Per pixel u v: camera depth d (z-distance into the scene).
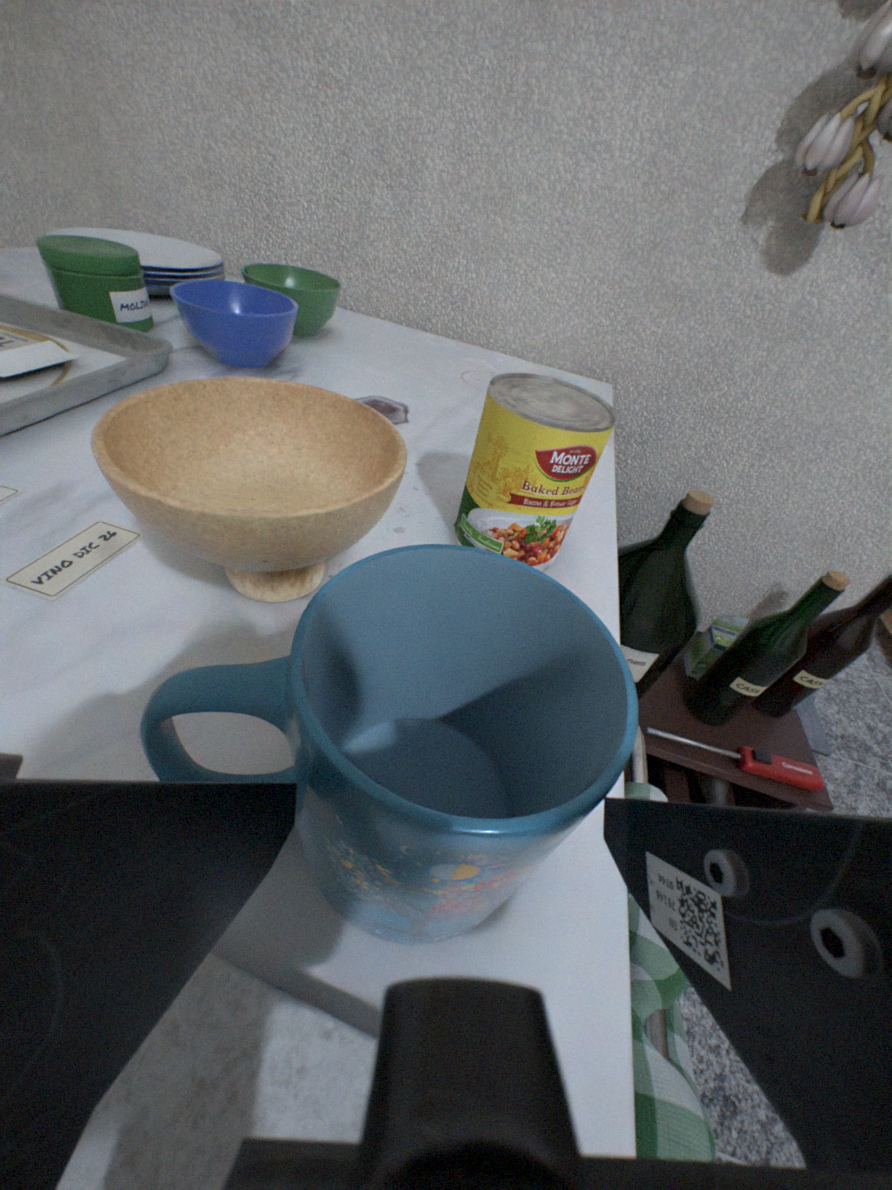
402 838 0.090
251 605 0.244
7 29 0.558
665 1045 0.181
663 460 0.739
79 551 0.249
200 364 0.454
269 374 0.468
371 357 0.561
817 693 1.588
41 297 0.504
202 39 0.571
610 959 0.159
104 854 0.059
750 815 0.067
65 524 0.262
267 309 0.498
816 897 0.057
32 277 0.544
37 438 0.317
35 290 0.516
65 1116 0.055
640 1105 0.161
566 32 0.493
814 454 0.679
